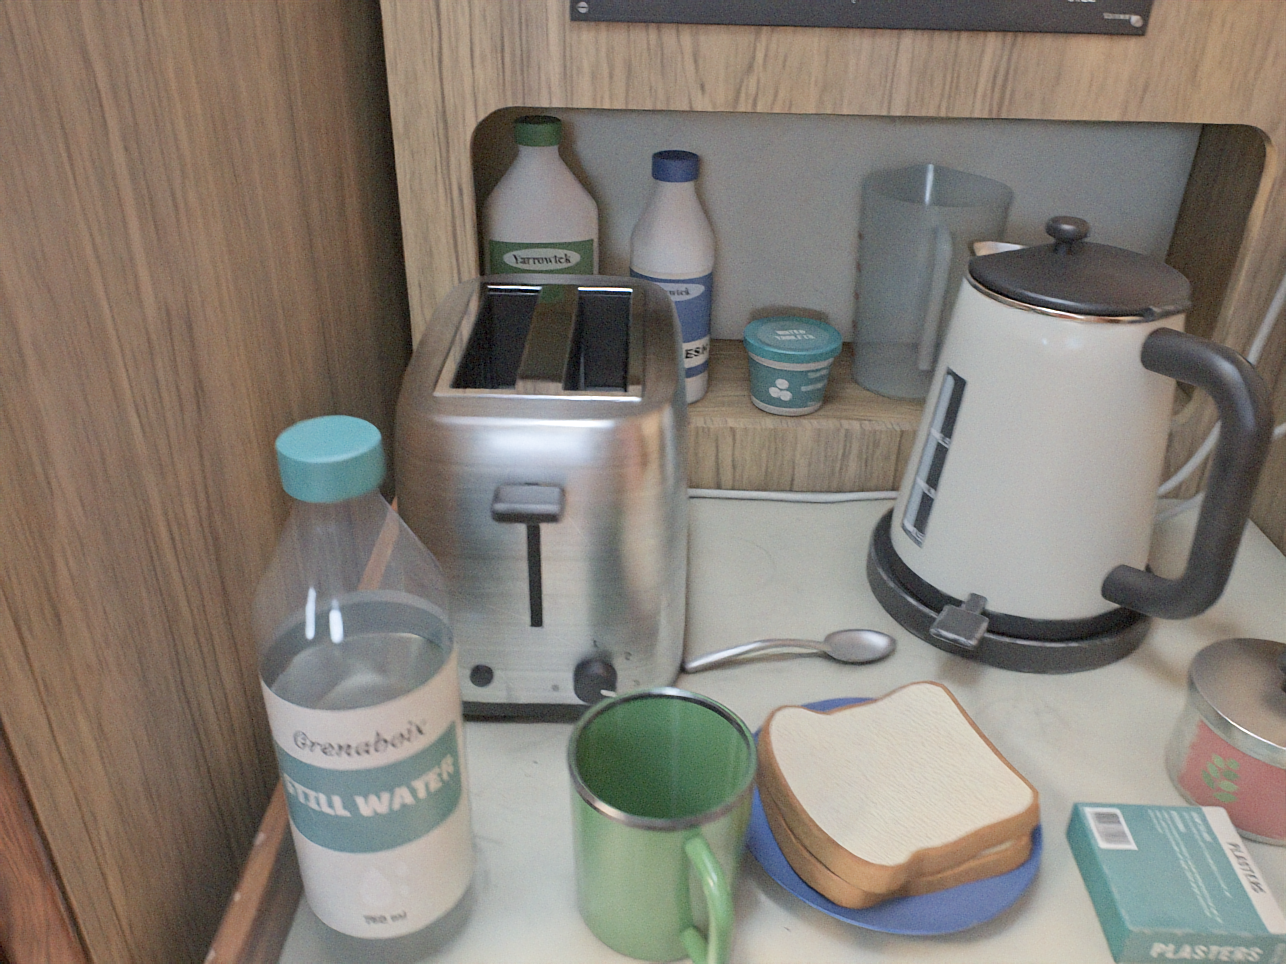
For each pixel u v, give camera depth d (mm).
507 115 863
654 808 507
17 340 314
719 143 874
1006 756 568
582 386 676
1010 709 601
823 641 637
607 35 644
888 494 797
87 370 354
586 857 441
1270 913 457
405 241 708
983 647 627
